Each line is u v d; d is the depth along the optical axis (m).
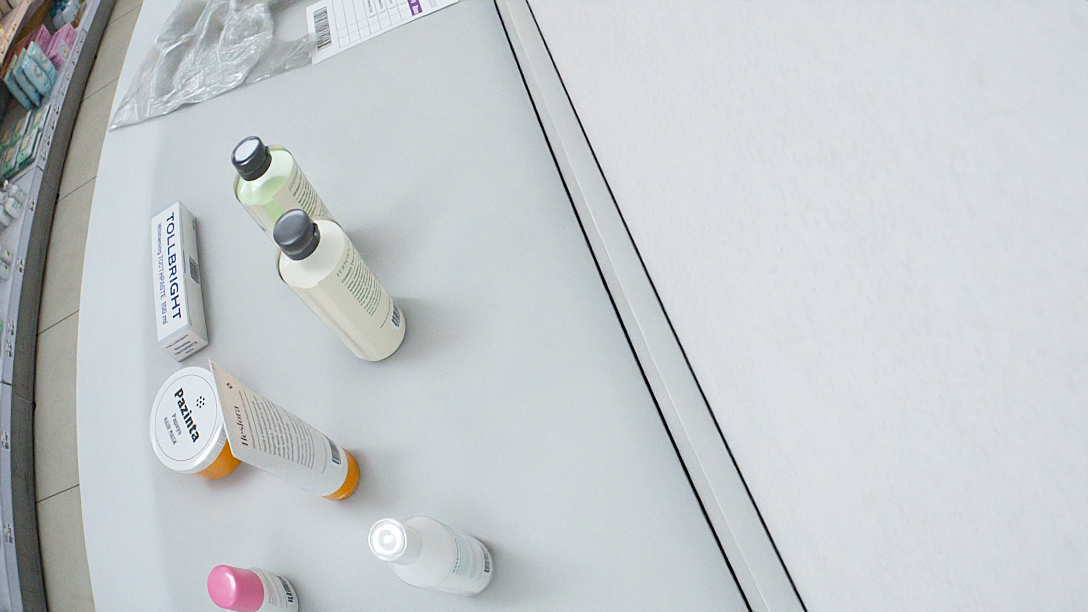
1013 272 0.117
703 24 0.220
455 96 0.720
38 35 1.706
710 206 0.294
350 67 0.747
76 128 1.885
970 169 0.118
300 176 0.508
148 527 0.474
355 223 0.639
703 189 0.295
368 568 0.485
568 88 0.594
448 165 0.674
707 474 0.448
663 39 0.270
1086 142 0.088
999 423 0.137
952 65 0.111
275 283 0.604
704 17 0.217
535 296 0.606
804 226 0.205
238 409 0.377
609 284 0.590
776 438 0.328
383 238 0.631
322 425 0.540
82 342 0.558
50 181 1.672
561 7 0.482
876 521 0.232
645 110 0.344
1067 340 0.107
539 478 0.530
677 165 0.323
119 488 0.487
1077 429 0.111
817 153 0.178
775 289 0.252
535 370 0.574
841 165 0.167
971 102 0.111
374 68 0.744
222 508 0.494
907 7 0.116
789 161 0.197
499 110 0.709
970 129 0.114
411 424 0.546
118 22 2.211
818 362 0.235
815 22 0.151
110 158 0.687
